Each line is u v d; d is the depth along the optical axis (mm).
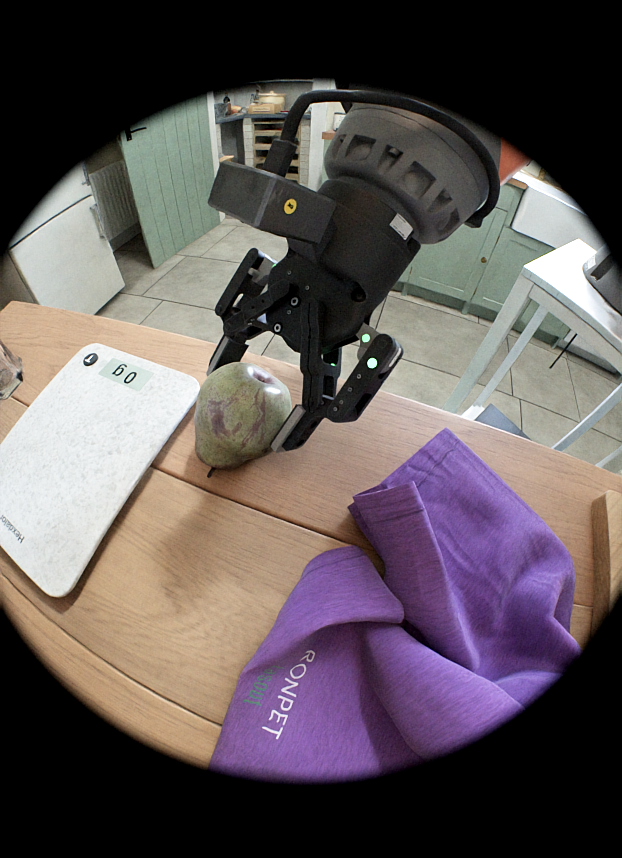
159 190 1706
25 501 207
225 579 207
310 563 207
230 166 110
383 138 122
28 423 247
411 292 1918
